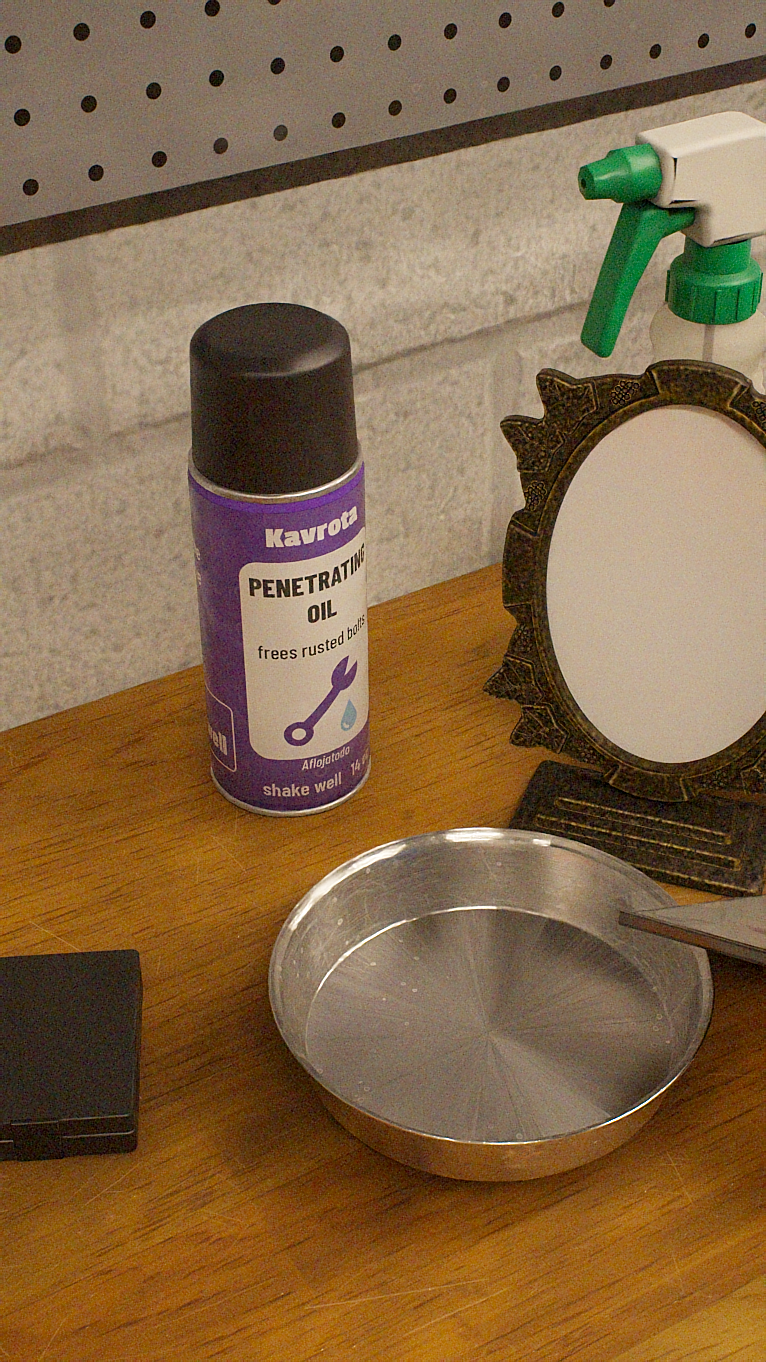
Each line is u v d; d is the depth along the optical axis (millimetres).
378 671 863
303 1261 605
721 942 615
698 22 807
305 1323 586
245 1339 582
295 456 688
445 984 686
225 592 724
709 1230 613
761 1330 583
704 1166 634
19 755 816
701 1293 594
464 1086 647
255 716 753
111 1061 649
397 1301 593
